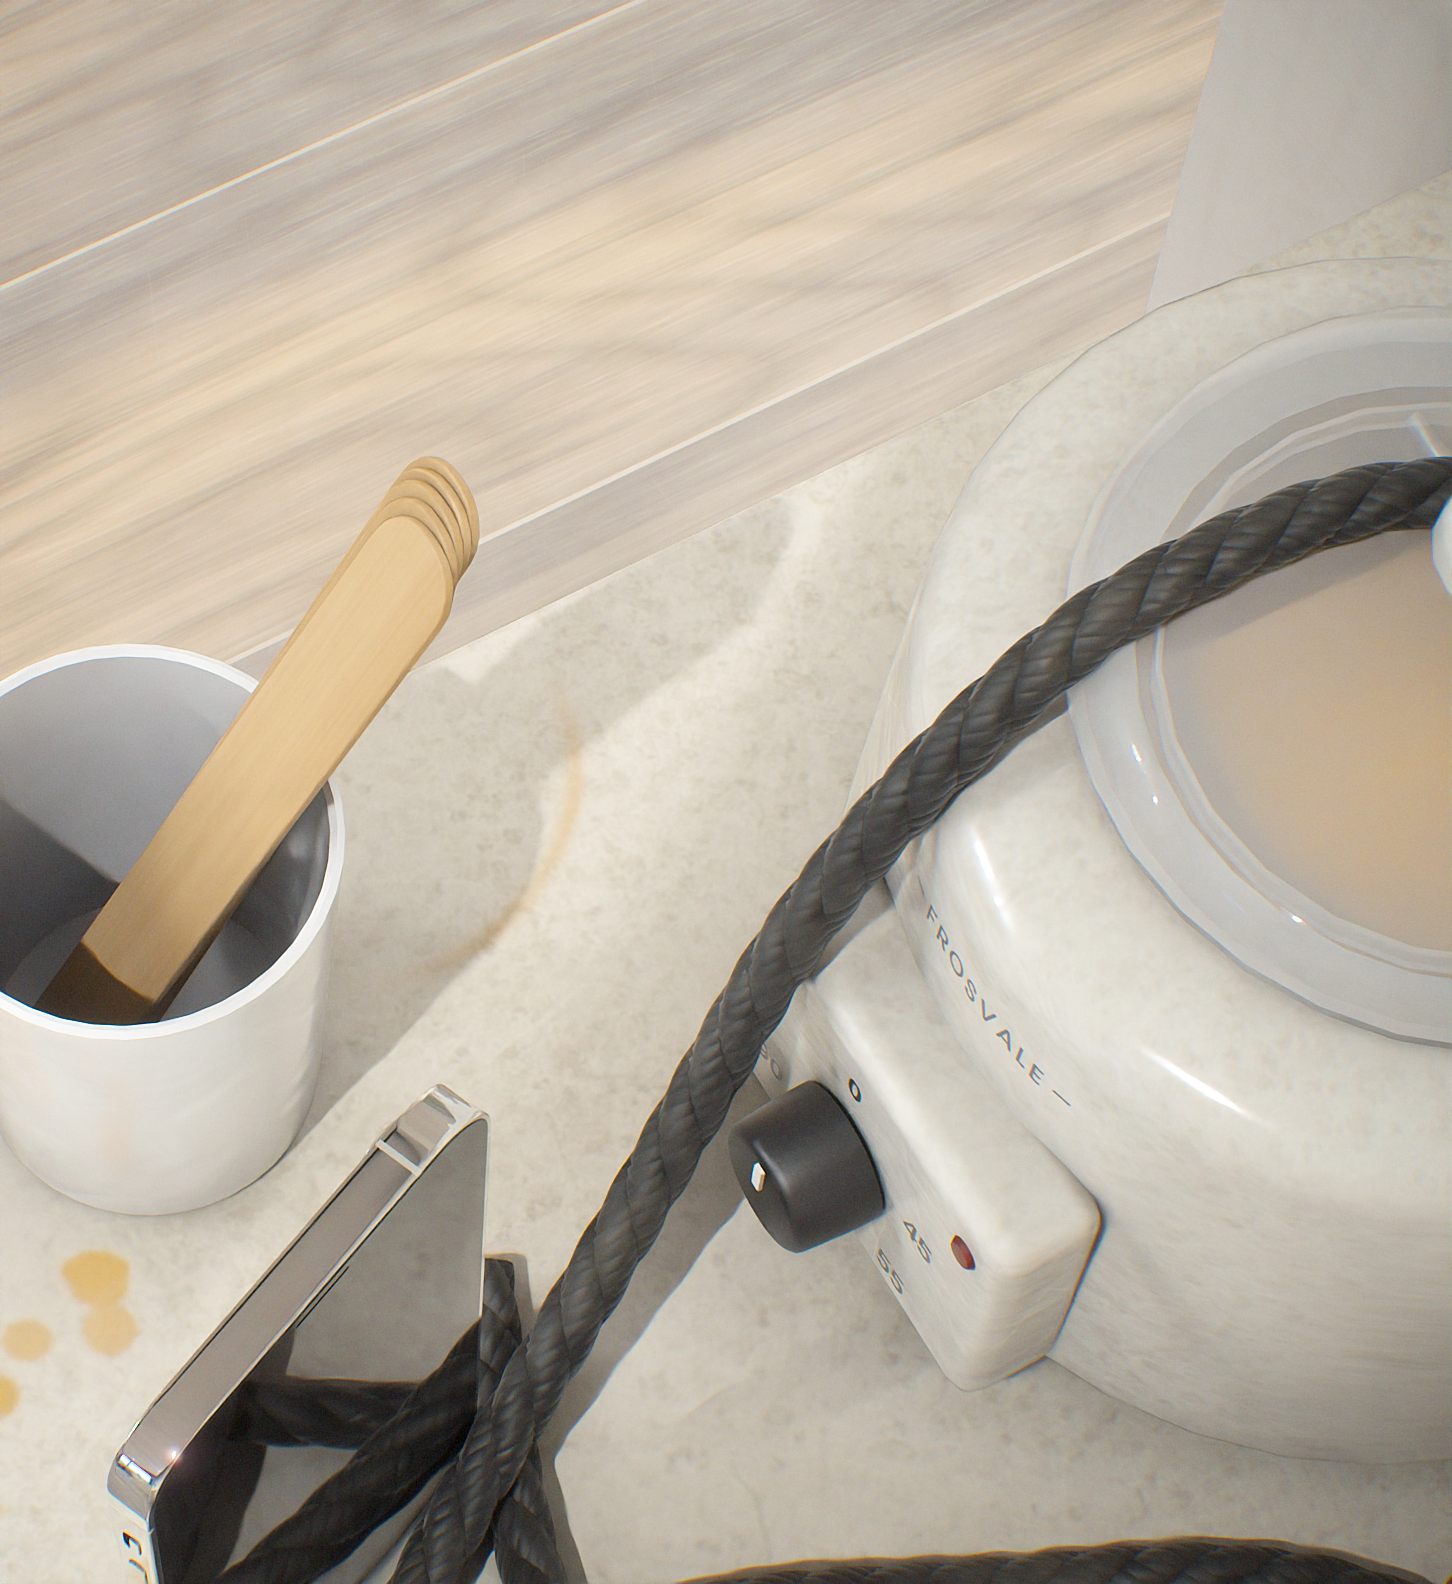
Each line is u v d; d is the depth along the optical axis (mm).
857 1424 732
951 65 1923
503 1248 745
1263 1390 698
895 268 1877
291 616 1803
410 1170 593
